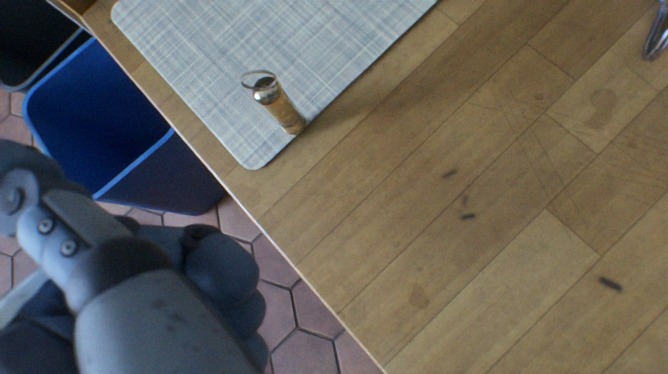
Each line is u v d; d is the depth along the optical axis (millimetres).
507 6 315
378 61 324
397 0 330
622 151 278
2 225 89
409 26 323
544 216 277
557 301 264
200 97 342
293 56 335
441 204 291
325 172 311
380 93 317
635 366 249
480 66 308
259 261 1135
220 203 1193
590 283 263
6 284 1256
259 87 256
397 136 307
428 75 314
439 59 315
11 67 1019
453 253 282
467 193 289
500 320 267
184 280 83
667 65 285
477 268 277
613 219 269
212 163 329
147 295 75
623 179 274
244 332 118
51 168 101
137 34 368
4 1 1029
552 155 285
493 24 314
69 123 982
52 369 70
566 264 268
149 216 1224
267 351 125
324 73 327
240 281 110
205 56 350
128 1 378
